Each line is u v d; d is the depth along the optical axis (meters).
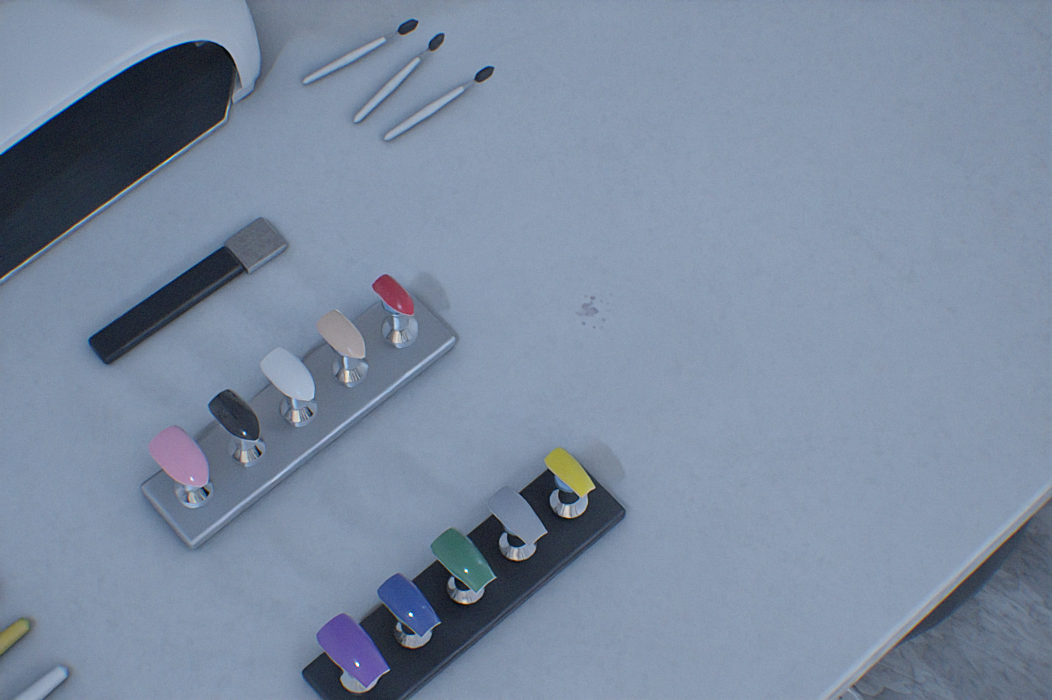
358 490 0.759
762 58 0.853
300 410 0.758
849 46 0.856
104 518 0.754
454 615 0.729
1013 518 0.754
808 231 0.812
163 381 0.781
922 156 0.830
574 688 0.723
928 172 0.826
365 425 0.772
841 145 0.832
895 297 0.798
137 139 0.830
